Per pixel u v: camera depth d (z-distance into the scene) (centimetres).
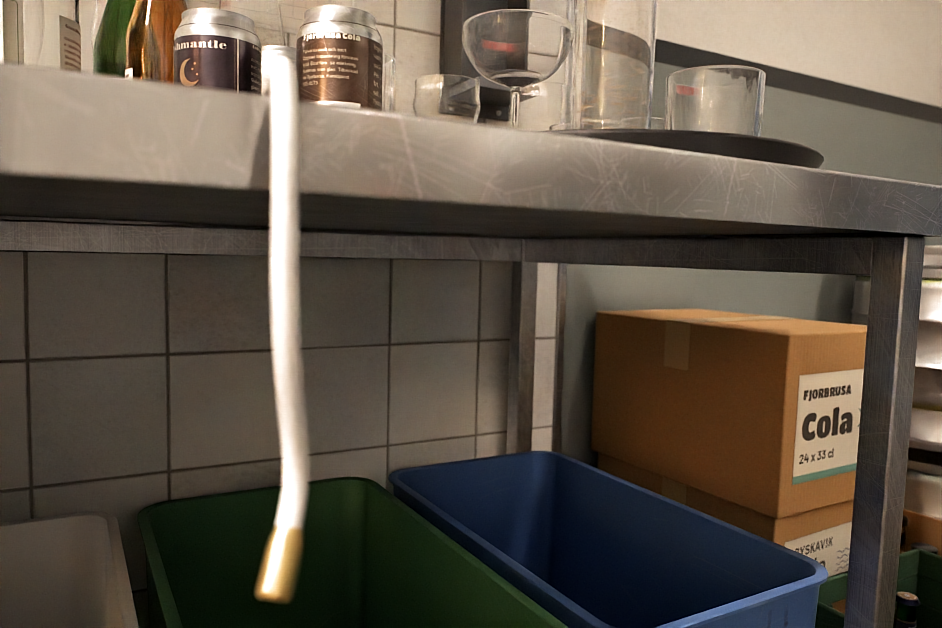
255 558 81.3
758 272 143.1
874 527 61.4
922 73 166.0
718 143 48.9
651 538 83.2
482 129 35.6
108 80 27.3
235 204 48.4
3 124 25.7
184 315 89.4
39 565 70.6
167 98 28.4
